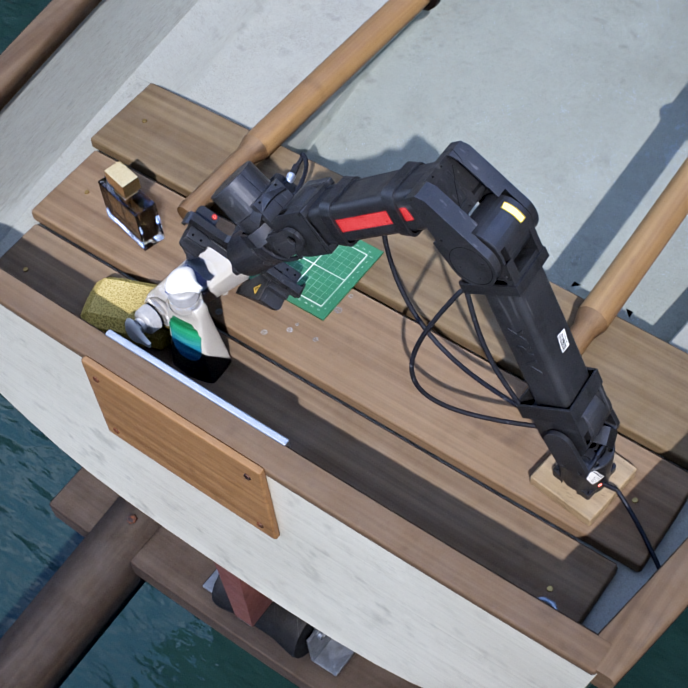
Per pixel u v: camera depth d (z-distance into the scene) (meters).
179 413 1.428
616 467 1.521
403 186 1.290
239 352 1.678
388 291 1.714
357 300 1.710
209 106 2.090
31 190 1.885
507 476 1.547
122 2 1.964
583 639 1.243
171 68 2.067
